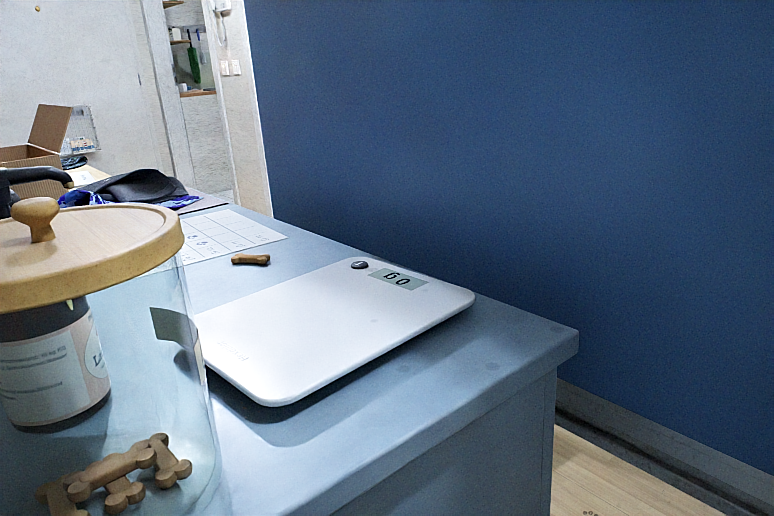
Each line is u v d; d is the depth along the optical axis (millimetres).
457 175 620
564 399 593
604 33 449
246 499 300
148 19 4149
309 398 384
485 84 556
